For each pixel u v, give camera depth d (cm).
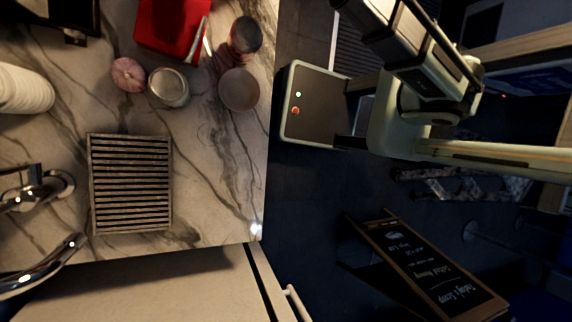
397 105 72.5
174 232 54.2
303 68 125.2
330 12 152.5
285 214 170.0
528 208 322.3
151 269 66.5
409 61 47.9
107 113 44.5
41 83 38.0
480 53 72.7
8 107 32.9
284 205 168.1
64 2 38.1
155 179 48.2
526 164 51.5
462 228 279.6
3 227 41.6
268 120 58.2
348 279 213.1
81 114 42.9
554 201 297.1
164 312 52.1
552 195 298.2
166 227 51.0
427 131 81.1
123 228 47.5
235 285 63.1
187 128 50.8
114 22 42.2
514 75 172.1
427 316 123.3
